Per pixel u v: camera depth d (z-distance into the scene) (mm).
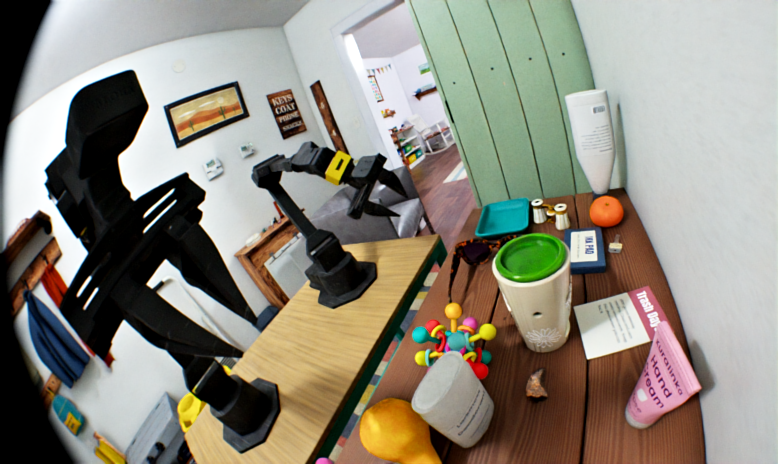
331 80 2072
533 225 571
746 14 57
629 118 408
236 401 307
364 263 817
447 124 6044
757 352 86
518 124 800
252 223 1662
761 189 96
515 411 240
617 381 224
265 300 1656
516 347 321
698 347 188
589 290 360
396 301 614
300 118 2143
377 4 1597
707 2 87
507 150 856
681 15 129
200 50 1124
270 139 1856
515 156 858
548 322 263
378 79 5115
